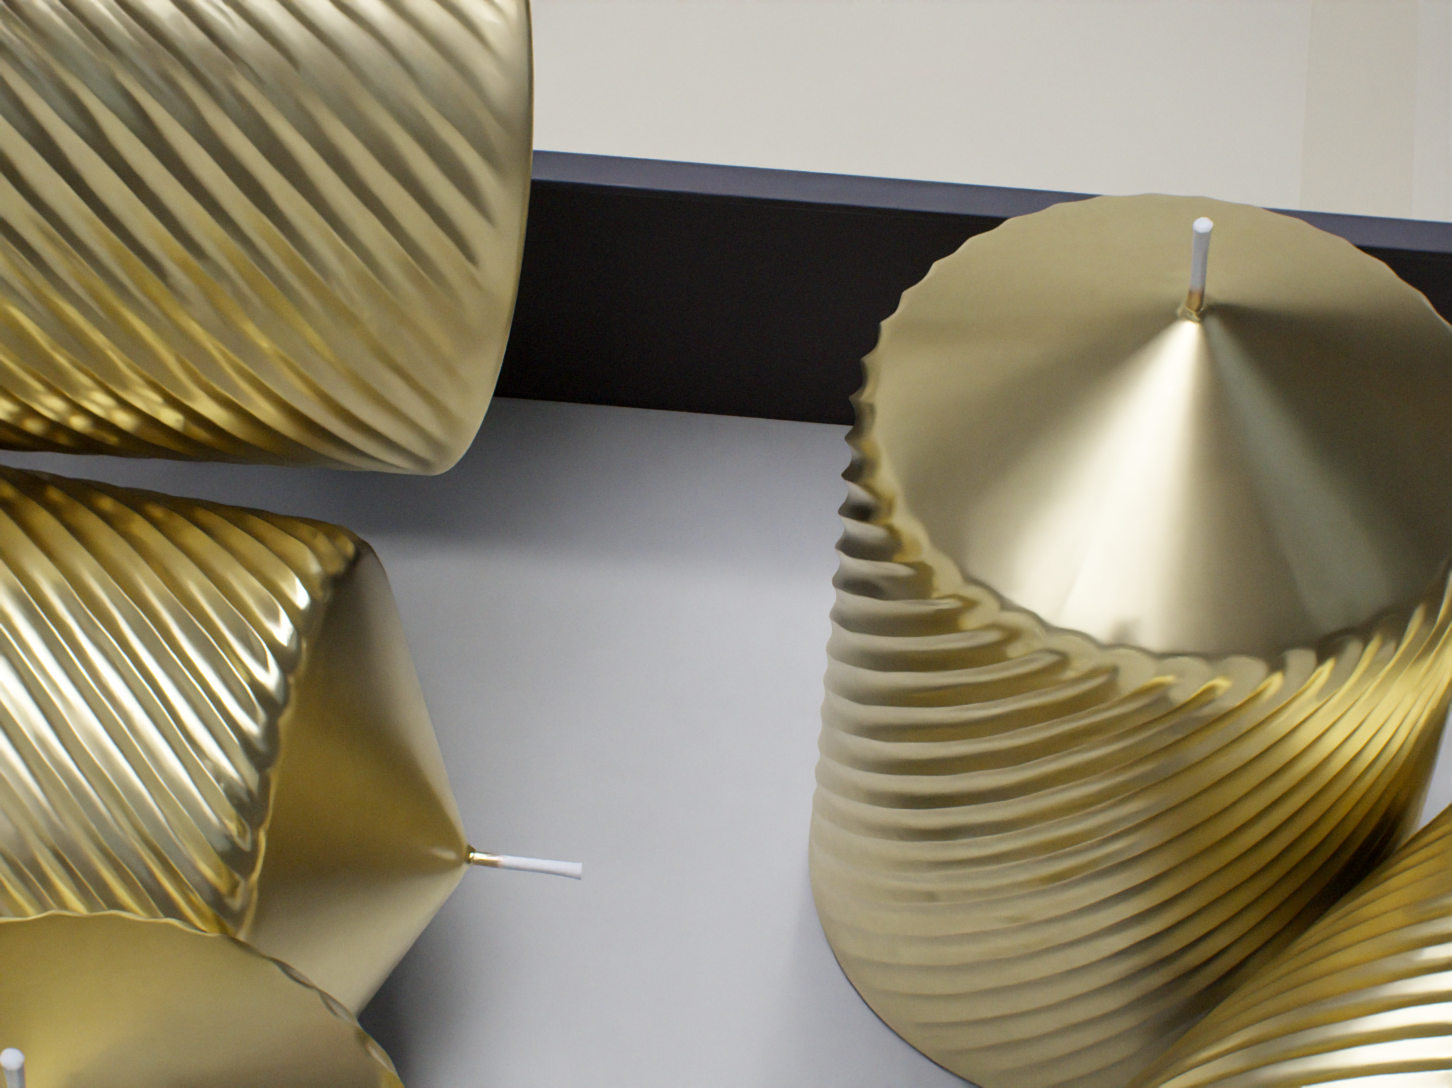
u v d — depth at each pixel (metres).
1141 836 0.362
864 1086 0.406
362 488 0.460
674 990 0.414
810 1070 0.407
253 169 0.359
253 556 0.371
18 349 0.362
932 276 0.373
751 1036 0.410
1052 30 0.523
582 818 0.429
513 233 0.368
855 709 0.381
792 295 0.450
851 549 0.369
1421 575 0.348
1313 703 0.347
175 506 0.382
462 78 0.365
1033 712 0.352
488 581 0.451
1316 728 0.351
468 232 0.367
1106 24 0.524
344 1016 0.318
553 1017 0.411
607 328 0.459
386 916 0.374
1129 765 0.353
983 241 0.375
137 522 0.373
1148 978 0.382
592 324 0.458
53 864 0.354
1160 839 0.361
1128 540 0.345
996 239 0.375
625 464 0.464
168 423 0.375
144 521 0.373
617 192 0.432
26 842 0.354
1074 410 0.350
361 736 0.368
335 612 0.369
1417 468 0.353
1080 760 0.355
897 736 0.372
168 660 0.358
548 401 0.470
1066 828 0.364
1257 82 0.517
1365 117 0.513
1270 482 0.346
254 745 0.355
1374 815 0.373
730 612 0.449
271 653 0.359
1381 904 0.355
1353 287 0.367
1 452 0.463
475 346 0.373
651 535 0.456
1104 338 0.352
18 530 0.369
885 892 0.394
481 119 0.366
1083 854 0.367
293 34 0.361
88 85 0.353
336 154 0.362
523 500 0.460
